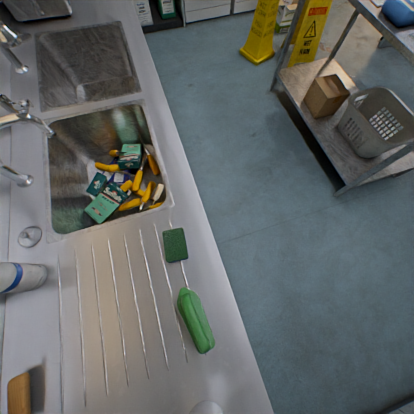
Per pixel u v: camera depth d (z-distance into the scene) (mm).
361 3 1057
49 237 598
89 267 569
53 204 652
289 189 1667
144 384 474
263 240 1509
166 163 697
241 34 2423
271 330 1295
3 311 525
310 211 1597
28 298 539
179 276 562
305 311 1337
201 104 2008
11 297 540
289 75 1882
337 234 1531
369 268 1442
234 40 2382
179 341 505
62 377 478
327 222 1565
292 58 2144
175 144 727
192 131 1882
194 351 498
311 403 1168
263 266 1440
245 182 1688
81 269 567
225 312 530
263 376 1208
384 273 1431
